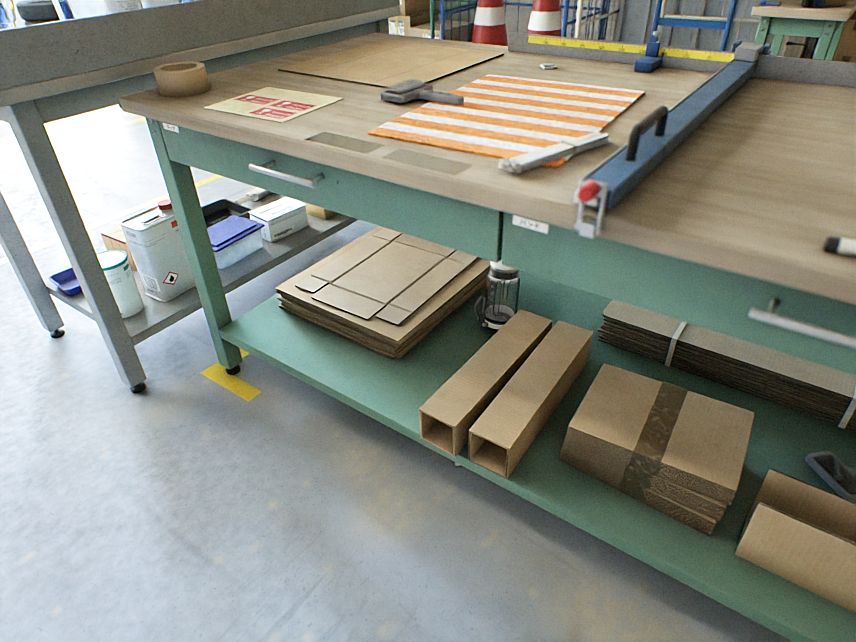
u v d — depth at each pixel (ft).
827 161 2.794
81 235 4.574
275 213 6.622
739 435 3.551
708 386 4.487
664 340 4.647
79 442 4.990
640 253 2.477
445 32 12.064
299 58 5.092
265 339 5.138
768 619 3.053
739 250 2.134
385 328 4.794
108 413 5.272
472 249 3.023
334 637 3.593
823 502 3.156
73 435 5.059
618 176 2.416
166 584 3.908
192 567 4.004
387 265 5.603
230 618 3.707
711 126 3.269
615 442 3.533
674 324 4.698
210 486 4.567
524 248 2.823
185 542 4.166
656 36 4.375
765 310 2.281
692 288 2.415
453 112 3.581
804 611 3.058
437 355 4.888
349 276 5.455
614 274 2.600
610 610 3.682
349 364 4.823
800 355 2.286
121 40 4.261
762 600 3.112
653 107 3.599
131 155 10.963
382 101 3.882
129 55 4.340
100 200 9.256
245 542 4.152
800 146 2.971
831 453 3.747
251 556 4.061
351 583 3.877
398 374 4.703
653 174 2.722
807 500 3.207
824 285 2.021
